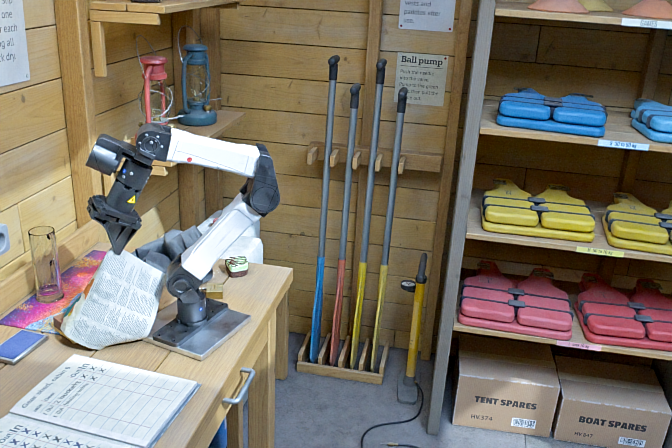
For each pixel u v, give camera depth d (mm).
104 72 1800
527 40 2468
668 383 2534
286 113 2765
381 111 2681
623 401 2441
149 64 1868
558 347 2915
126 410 1185
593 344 2251
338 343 2978
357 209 2785
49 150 1759
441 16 2496
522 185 2678
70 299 1568
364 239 2678
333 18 2581
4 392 1235
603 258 2685
